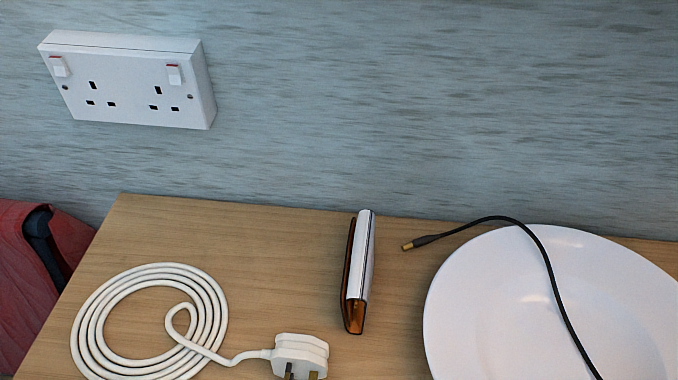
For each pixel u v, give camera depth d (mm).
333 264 570
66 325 522
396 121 524
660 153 513
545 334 501
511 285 522
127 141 596
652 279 505
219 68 502
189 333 507
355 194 615
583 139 512
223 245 589
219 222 613
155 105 503
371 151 559
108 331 517
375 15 441
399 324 519
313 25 455
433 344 456
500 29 436
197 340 504
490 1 419
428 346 452
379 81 490
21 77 543
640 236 607
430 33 447
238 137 568
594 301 515
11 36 506
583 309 517
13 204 634
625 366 478
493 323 504
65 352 502
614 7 411
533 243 540
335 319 523
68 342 509
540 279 527
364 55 471
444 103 500
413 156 557
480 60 460
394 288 548
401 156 559
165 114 510
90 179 656
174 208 629
